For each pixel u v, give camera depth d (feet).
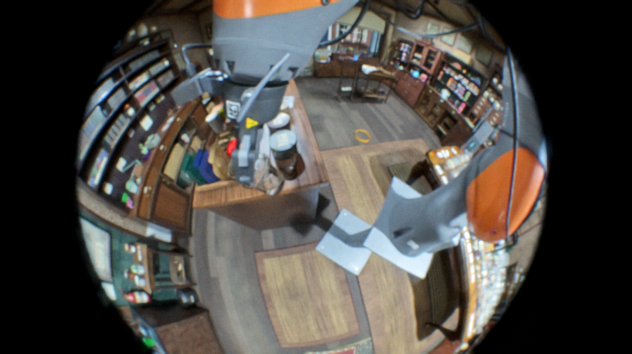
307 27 0.177
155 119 2.876
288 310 2.827
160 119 3.217
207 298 2.608
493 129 1.805
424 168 2.968
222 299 2.738
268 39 0.177
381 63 10.432
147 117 2.333
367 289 3.151
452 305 1.702
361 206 4.649
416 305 2.427
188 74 0.251
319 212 4.577
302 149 2.053
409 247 1.071
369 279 3.331
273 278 3.399
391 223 1.344
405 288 2.947
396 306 2.617
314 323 2.572
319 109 7.654
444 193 0.794
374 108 8.051
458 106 4.796
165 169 3.211
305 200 2.414
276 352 1.726
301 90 9.127
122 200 1.060
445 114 5.947
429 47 4.069
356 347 1.821
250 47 0.182
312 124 6.879
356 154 5.846
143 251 1.240
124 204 1.240
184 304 1.703
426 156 2.785
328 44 0.385
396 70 8.622
